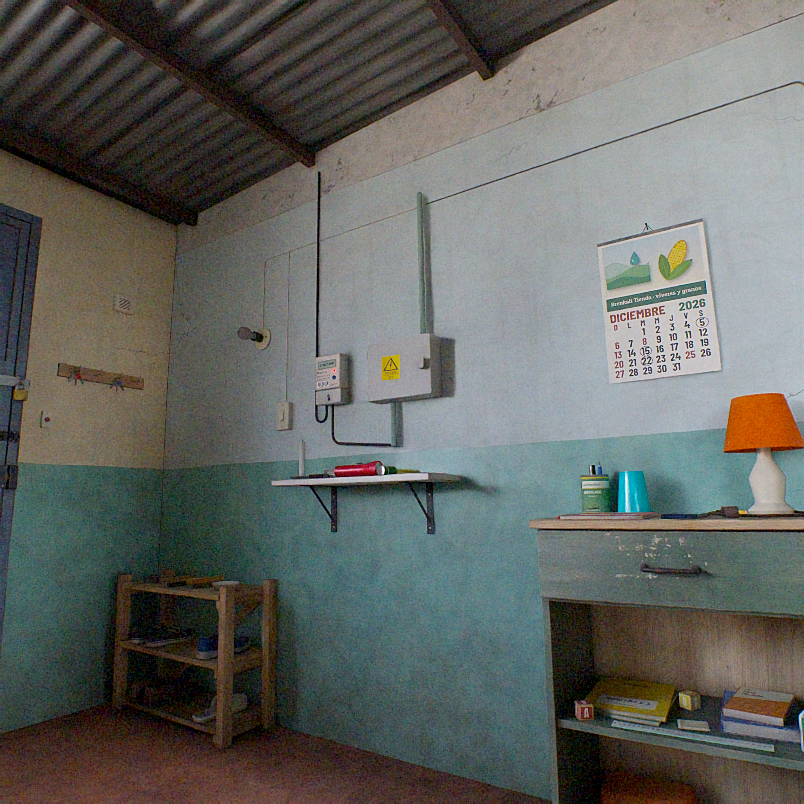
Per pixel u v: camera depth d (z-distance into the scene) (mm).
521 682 1676
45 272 2403
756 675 1352
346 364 2192
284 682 2176
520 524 1745
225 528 2476
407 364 1959
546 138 1874
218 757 1890
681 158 1625
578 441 1683
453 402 1933
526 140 1914
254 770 1794
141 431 2702
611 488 1611
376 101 2219
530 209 1870
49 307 2401
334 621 2082
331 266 2333
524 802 1576
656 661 1477
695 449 1504
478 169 2003
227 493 2498
